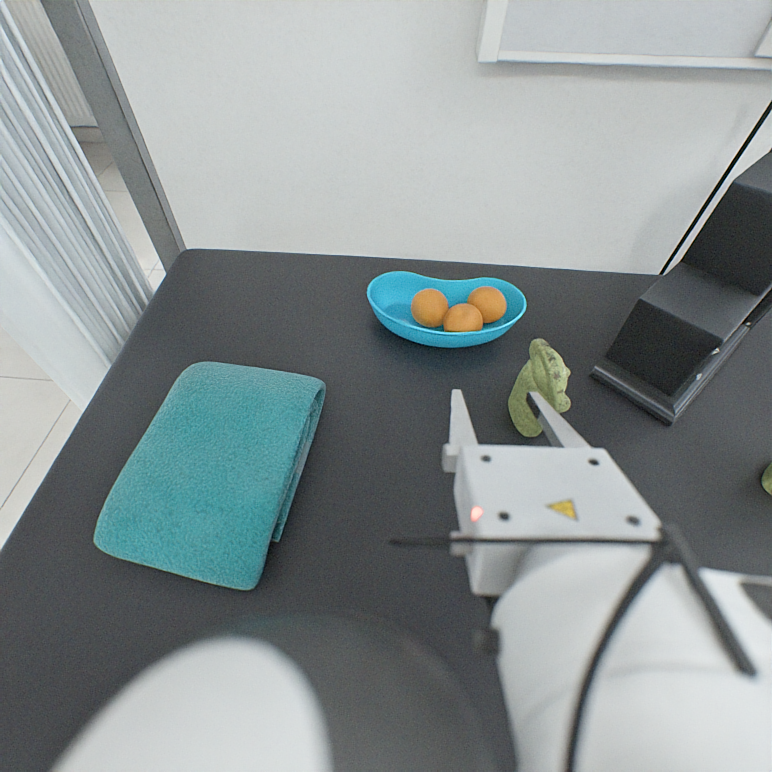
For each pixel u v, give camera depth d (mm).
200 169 716
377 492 446
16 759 316
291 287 642
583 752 126
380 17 540
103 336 722
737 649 134
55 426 1320
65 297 643
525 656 158
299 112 635
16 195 549
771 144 617
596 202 705
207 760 69
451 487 450
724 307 452
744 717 120
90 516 426
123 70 610
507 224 750
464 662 355
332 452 474
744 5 468
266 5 540
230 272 663
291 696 77
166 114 652
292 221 781
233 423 438
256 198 750
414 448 478
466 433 317
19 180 558
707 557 410
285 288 641
